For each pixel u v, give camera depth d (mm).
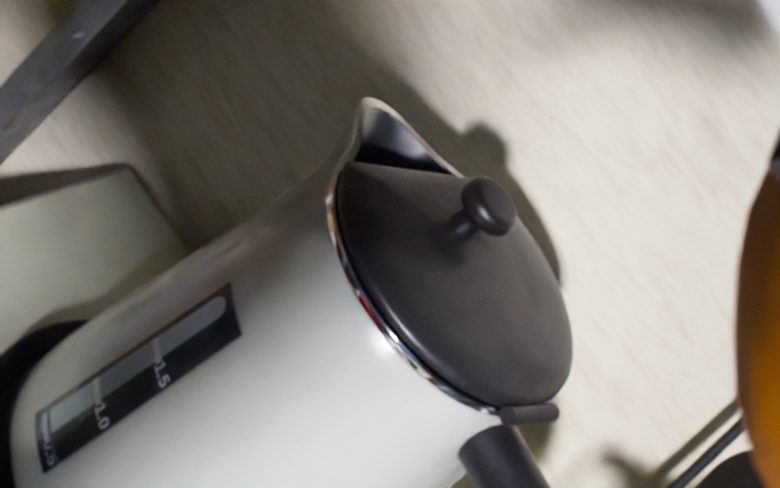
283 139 765
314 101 751
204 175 794
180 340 544
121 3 745
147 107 801
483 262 543
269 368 520
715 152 660
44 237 722
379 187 528
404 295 502
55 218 735
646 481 716
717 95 654
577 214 699
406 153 590
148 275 760
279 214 542
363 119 565
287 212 538
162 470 545
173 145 799
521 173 707
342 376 509
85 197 760
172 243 788
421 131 727
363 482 532
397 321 497
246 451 530
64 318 701
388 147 589
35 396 595
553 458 737
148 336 559
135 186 793
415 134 587
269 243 534
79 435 565
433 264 520
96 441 560
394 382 506
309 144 759
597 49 674
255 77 764
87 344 590
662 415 703
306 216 527
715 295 677
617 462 721
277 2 747
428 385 506
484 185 538
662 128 669
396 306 499
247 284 532
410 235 521
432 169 592
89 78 815
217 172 790
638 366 703
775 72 639
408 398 509
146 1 762
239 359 526
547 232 708
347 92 741
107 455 557
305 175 764
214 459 535
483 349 515
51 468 571
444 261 526
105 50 790
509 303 541
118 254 753
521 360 529
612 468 723
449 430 520
